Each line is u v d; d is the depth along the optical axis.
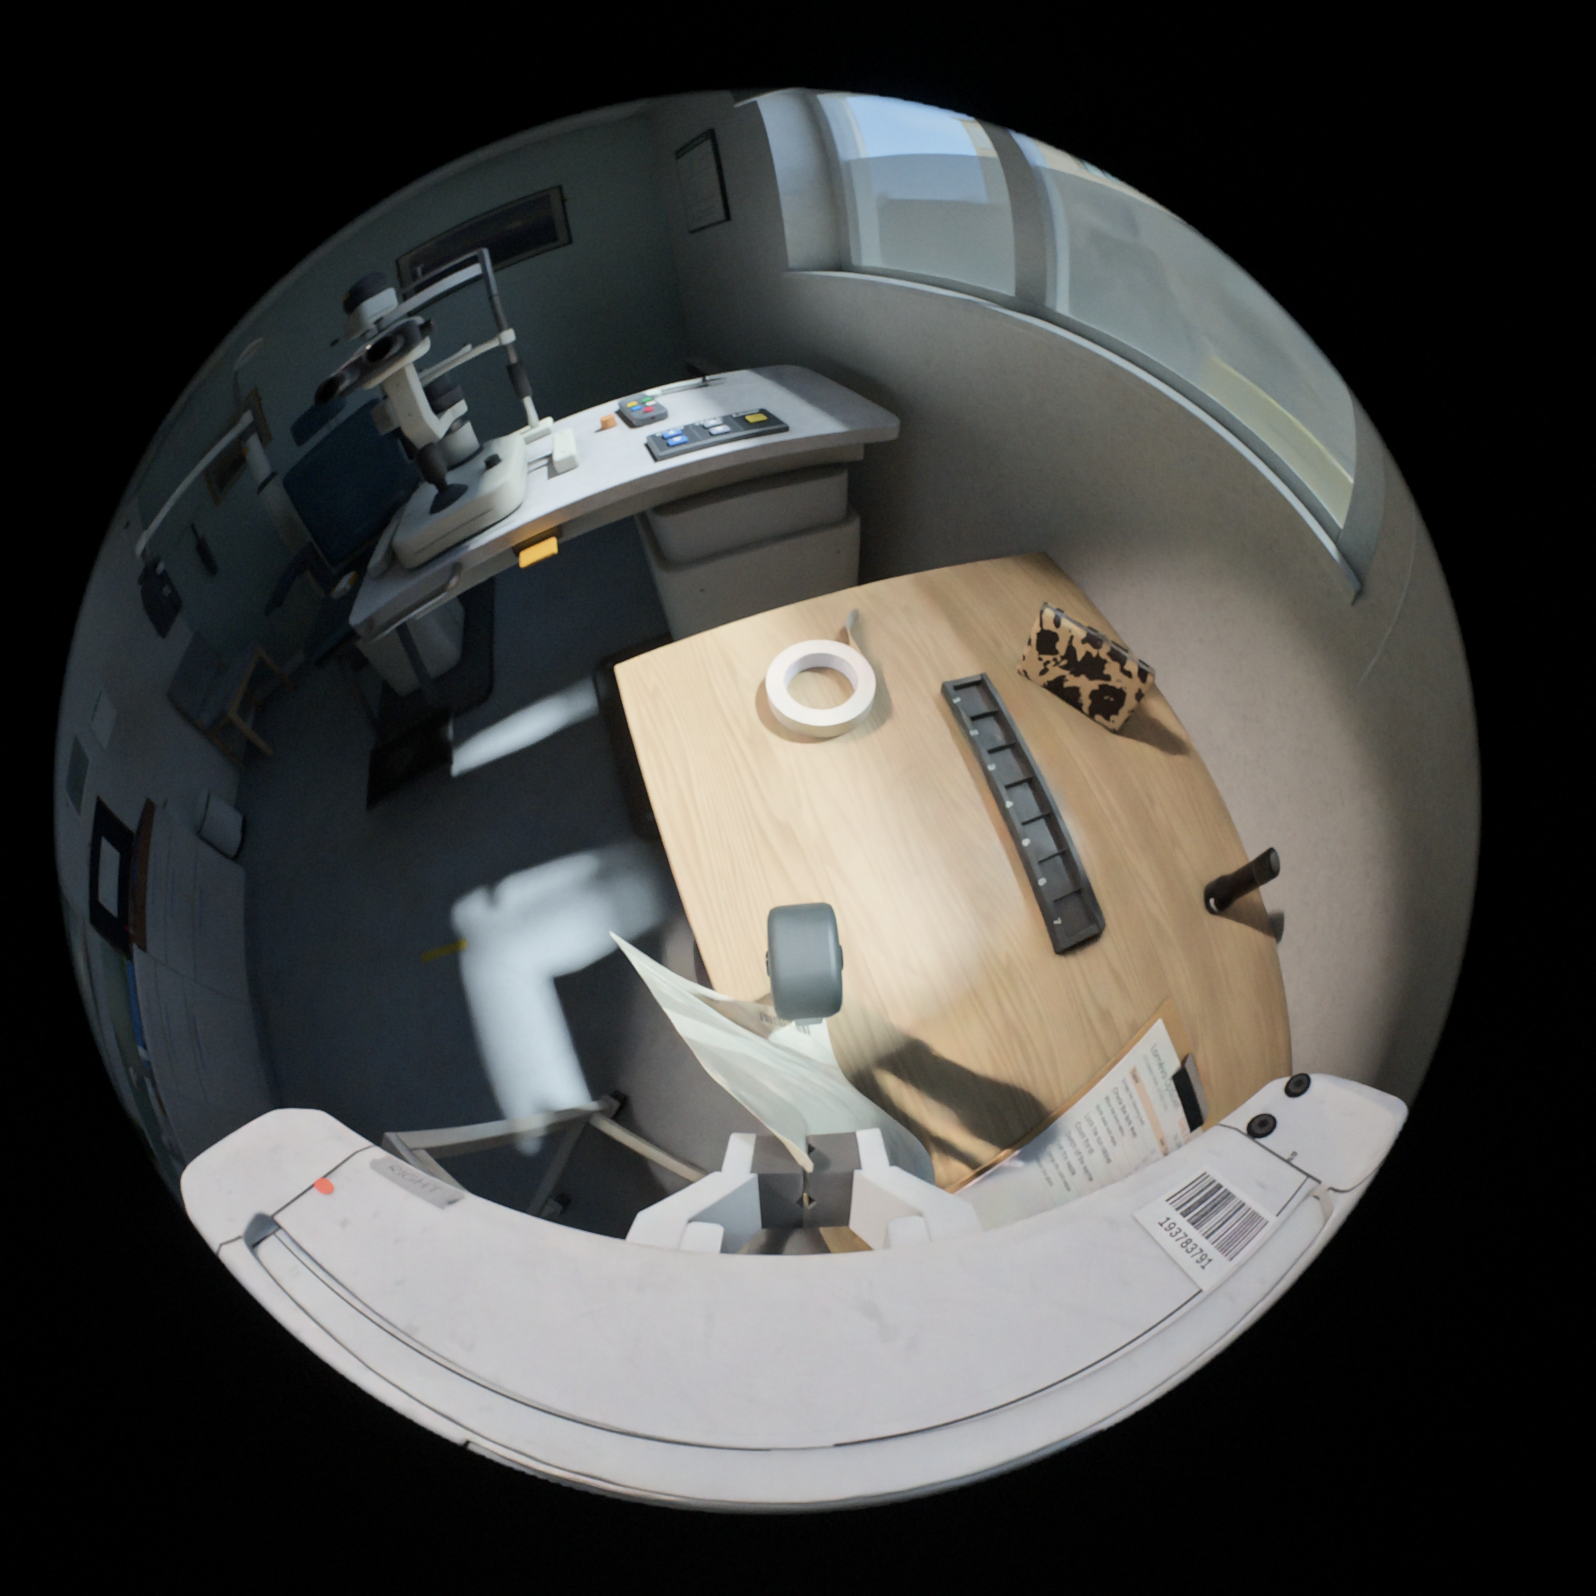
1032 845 0.376
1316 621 0.170
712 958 0.368
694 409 0.622
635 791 1.240
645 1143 0.753
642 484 0.541
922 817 0.400
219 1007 0.692
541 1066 0.995
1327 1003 0.184
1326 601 0.144
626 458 0.555
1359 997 0.120
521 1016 1.048
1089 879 0.364
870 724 0.439
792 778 0.423
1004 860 0.379
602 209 0.530
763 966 0.363
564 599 1.616
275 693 1.783
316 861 1.272
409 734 1.263
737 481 0.683
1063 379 0.321
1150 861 0.362
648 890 1.164
